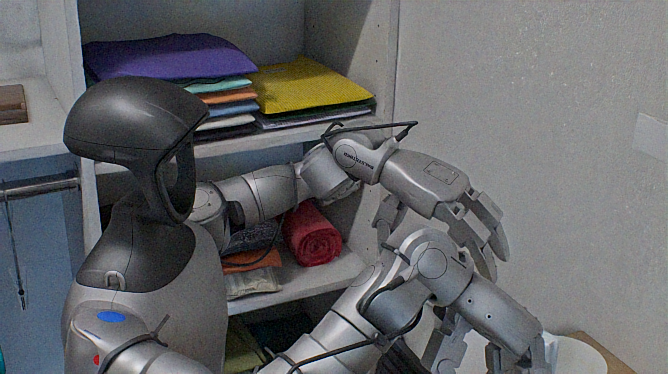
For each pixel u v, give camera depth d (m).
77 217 1.397
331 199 1.027
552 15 1.024
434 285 0.675
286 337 1.828
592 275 1.038
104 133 0.748
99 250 0.827
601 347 1.033
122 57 1.286
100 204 1.642
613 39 0.936
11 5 1.415
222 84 1.289
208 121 1.309
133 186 1.659
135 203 0.835
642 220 0.942
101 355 0.702
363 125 0.874
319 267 1.590
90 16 1.484
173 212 0.794
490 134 1.189
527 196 1.134
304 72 1.530
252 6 1.619
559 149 1.055
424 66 1.322
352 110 1.436
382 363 1.477
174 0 1.543
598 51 0.961
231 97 1.302
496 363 0.747
